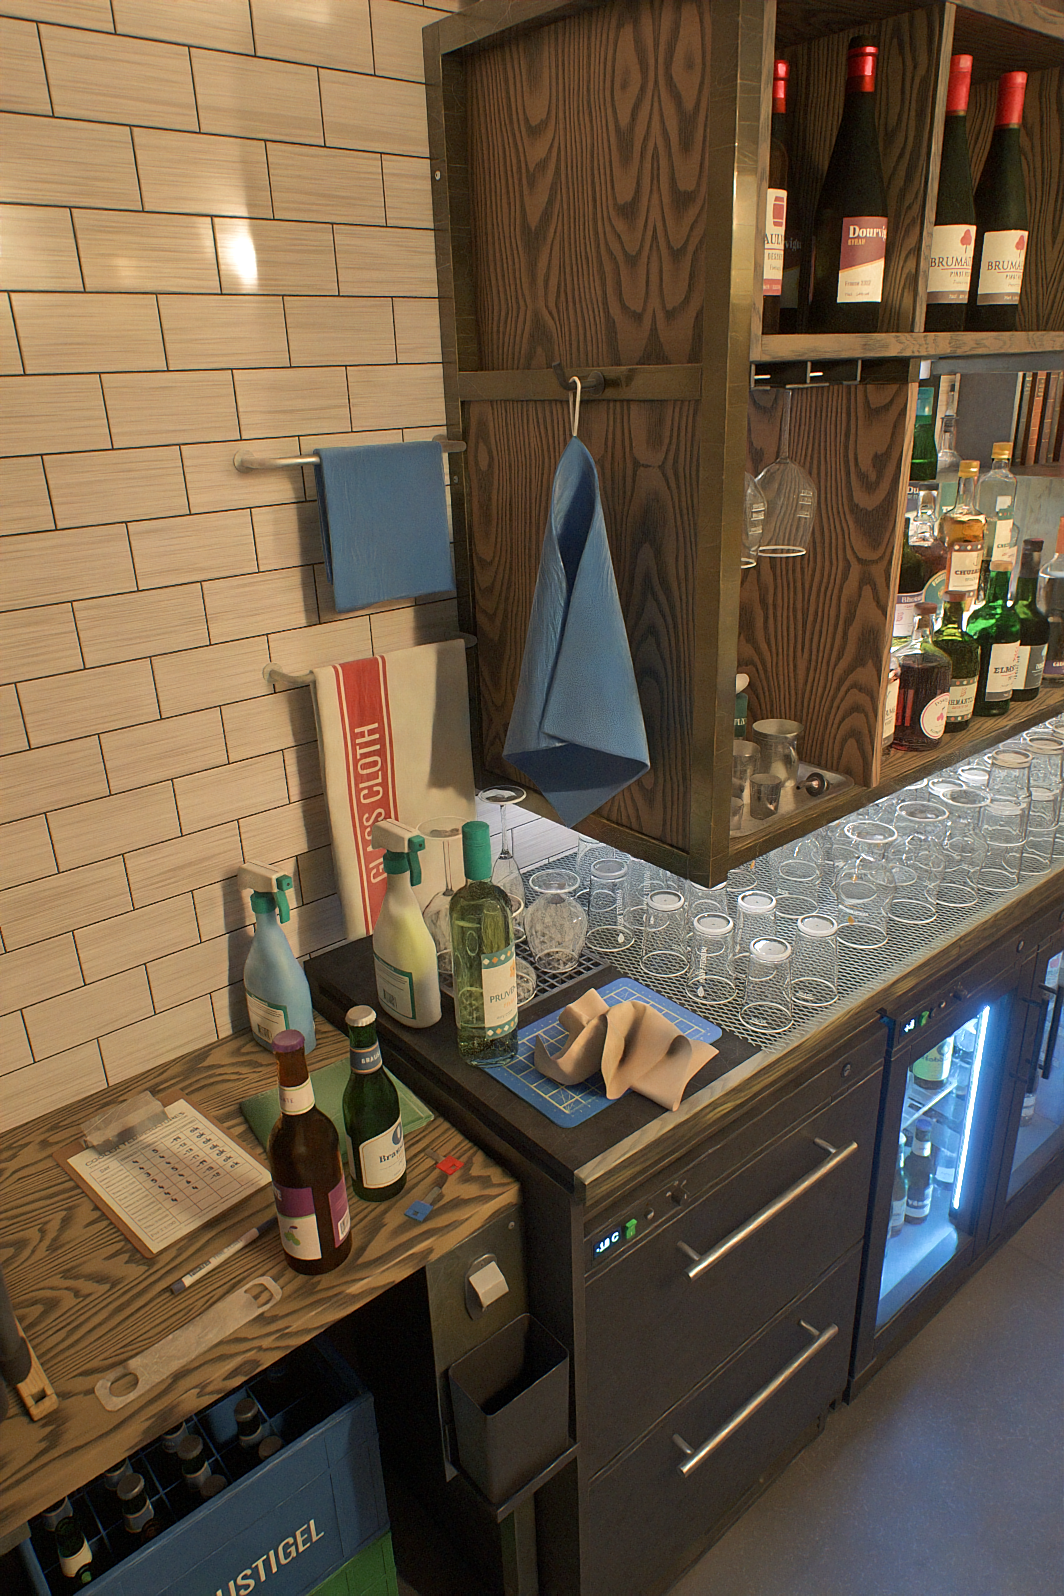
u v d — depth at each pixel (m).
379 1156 1.127
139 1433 0.923
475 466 1.406
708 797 1.231
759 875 1.712
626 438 1.186
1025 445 2.176
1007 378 2.092
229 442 1.237
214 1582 1.246
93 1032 1.330
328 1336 1.708
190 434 1.205
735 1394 1.519
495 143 1.254
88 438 1.136
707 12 0.997
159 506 1.204
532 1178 1.168
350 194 1.249
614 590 1.225
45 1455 0.894
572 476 1.216
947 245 1.285
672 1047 1.214
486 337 1.360
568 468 1.209
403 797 1.456
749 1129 1.334
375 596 1.337
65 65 1.030
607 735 1.247
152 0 1.062
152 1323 1.015
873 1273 1.732
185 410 1.194
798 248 1.282
